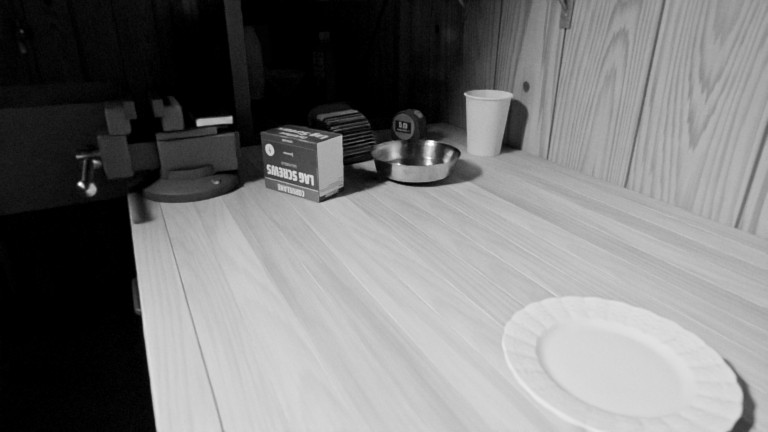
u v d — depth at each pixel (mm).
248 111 1129
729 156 638
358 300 485
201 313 464
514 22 932
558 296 494
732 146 633
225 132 751
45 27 1775
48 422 1478
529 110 939
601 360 398
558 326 435
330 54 1494
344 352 414
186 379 383
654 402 357
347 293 497
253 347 419
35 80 1816
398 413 353
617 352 408
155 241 600
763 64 586
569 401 349
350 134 912
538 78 904
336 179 737
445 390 374
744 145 620
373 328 444
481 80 1047
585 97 820
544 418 350
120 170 693
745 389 377
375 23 1416
